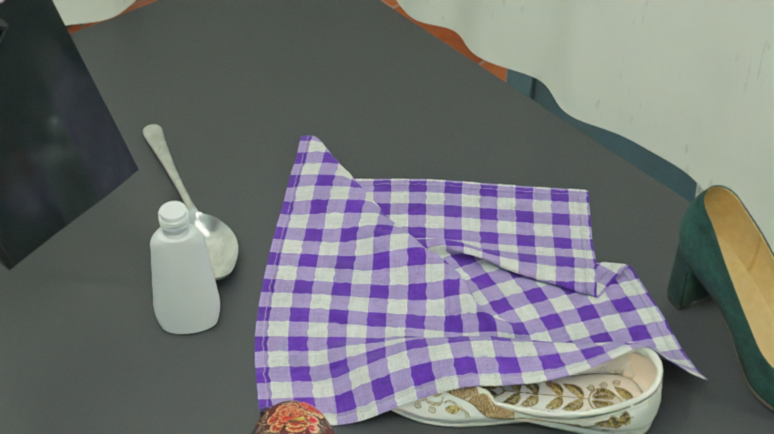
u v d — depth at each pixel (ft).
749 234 3.418
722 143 3.816
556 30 4.234
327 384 3.339
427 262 3.632
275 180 4.011
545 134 4.207
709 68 3.769
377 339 3.450
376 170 4.054
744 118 3.672
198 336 3.486
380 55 4.563
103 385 3.347
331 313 3.552
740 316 3.289
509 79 5.728
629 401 3.108
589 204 3.931
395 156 4.110
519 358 3.254
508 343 3.292
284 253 3.742
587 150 4.142
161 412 3.277
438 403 3.205
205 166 4.063
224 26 4.704
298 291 3.619
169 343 3.465
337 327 3.510
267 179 4.014
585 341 3.477
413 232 3.818
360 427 3.244
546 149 4.144
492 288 3.634
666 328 3.517
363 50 4.588
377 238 3.728
